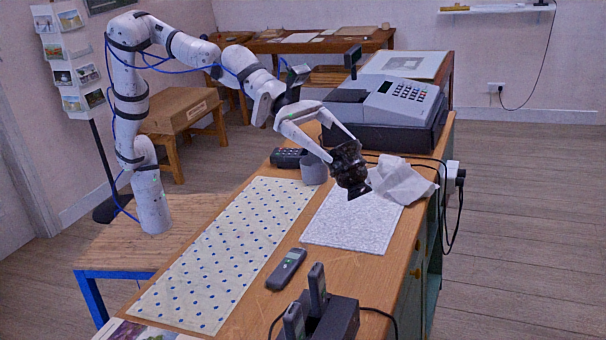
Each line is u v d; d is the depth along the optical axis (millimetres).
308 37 3979
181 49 1142
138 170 1486
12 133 2803
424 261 1660
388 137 1638
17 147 2839
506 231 2680
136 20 1184
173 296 1114
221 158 3936
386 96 1703
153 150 1489
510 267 2415
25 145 2879
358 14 4076
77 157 3264
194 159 3974
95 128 3077
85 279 1493
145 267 1429
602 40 3491
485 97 3995
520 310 2158
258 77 1062
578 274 2321
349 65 1774
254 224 1348
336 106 1669
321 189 1487
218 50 1149
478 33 3787
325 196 1447
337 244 1221
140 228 1626
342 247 1208
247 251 1240
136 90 1286
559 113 3818
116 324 1020
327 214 1349
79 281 1502
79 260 1496
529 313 2137
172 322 1039
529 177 3167
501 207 2893
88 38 3267
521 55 3743
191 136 4411
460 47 3887
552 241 2561
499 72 3862
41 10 2677
